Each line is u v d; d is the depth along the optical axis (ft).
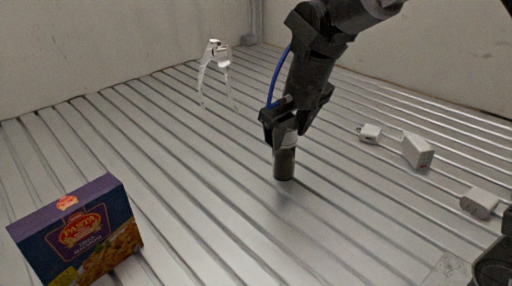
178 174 2.149
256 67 3.571
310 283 1.485
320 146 2.340
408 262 1.552
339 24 1.245
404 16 2.823
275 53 3.902
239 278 1.529
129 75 3.416
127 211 1.528
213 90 3.148
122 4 3.091
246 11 4.064
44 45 2.822
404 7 2.794
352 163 2.171
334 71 3.428
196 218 1.831
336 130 2.500
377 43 3.093
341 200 1.900
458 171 2.065
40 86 2.918
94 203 1.382
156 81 3.375
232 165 2.203
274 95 3.013
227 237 1.716
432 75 2.825
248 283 1.497
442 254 1.581
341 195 1.933
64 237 1.335
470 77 2.624
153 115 2.799
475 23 2.452
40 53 2.817
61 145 2.511
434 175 2.043
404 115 2.641
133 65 3.399
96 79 3.204
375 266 1.542
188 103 2.951
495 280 0.983
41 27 2.761
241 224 1.784
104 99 3.090
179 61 3.737
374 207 1.857
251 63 3.672
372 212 1.816
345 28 1.248
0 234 1.794
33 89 2.900
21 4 2.609
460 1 2.463
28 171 2.237
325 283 1.511
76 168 2.307
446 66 2.715
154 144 2.442
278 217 1.866
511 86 2.456
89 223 1.399
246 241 1.690
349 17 1.191
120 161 2.288
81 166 2.258
